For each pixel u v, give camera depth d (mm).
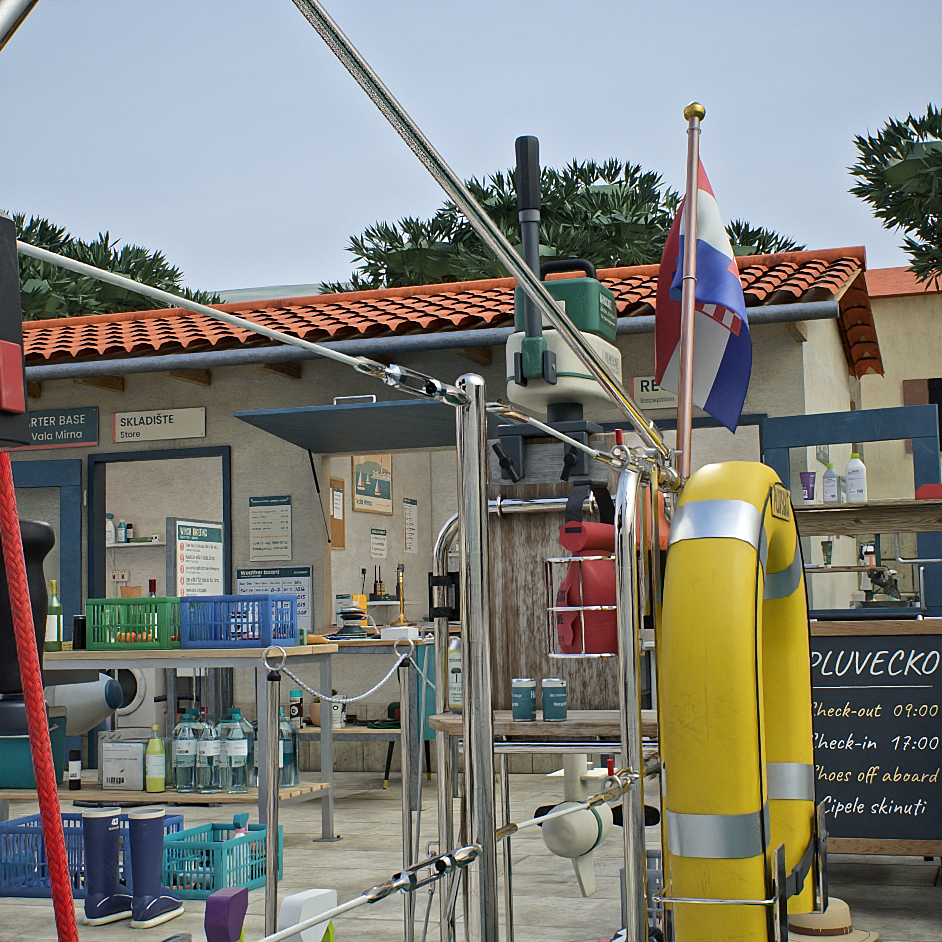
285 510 10404
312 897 1691
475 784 1250
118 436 10828
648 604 1985
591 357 1980
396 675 10085
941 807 4955
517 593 2557
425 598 12763
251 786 6968
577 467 2507
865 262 10741
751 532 1875
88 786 7114
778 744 2212
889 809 5006
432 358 10166
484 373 10049
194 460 13704
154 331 11120
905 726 5068
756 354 9518
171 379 10747
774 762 2210
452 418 9252
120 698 8985
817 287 9862
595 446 2534
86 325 12501
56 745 7215
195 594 8761
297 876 6078
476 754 1251
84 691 8880
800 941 4616
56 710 7220
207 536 8923
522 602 2553
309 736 8234
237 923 1723
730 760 1790
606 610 1960
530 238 2507
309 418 9292
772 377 9478
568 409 2639
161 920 5182
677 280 2757
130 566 13824
